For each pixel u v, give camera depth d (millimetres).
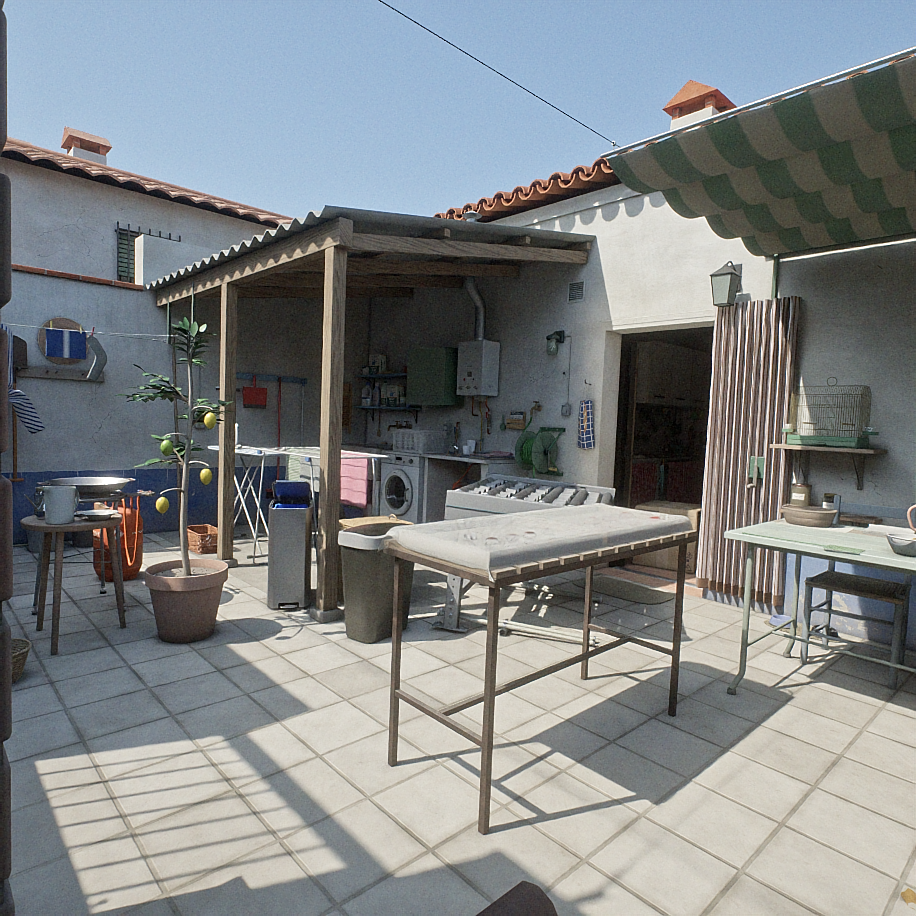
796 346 3760
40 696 2459
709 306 4212
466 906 1485
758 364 3922
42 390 5065
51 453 5140
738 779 2073
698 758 2195
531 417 5255
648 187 2743
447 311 6205
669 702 2513
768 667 3069
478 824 1755
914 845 1774
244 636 3202
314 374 6773
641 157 2537
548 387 5258
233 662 2867
